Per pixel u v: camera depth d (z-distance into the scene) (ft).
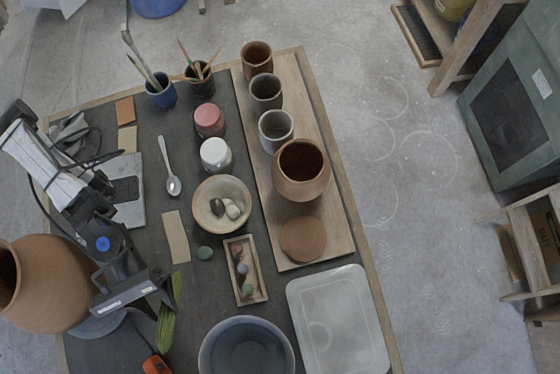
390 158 5.900
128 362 2.698
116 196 3.037
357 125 6.082
